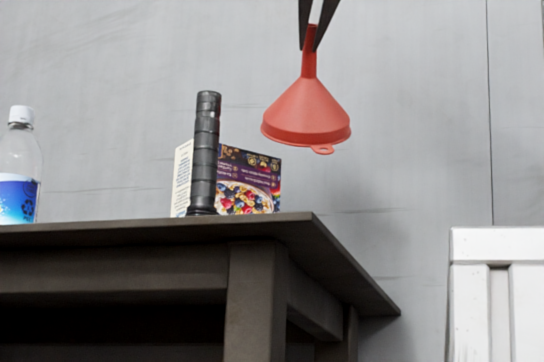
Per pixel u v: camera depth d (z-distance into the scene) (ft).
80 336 4.477
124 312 4.448
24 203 3.966
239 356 2.982
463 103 4.597
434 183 4.517
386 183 4.587
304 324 3.690
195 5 5.221
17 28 5.533
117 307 4.453
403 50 4.775
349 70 4.828
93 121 5.184
